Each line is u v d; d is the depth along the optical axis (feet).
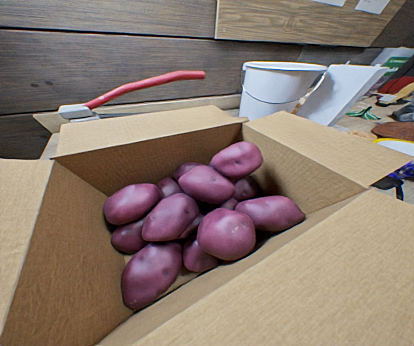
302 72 1.402
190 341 0.215
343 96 1.691
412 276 0.267
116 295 0.535
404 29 2.821
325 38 2.219
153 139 0.702
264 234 0.841
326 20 1.998
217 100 2.322
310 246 0.324
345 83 1.623
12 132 1.644
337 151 0.632
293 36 1.994
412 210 0.392
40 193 0.436
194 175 0.680
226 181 0.681
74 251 0.446
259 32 1.783
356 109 2.790
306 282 0.268
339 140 0.685
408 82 3.570
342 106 1.744
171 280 0.575
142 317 0.385
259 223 0.576
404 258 0.293
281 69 1.402
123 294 0.540
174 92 2.012
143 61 1.598
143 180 0.931
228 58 1.934
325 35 2.178
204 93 2.207
